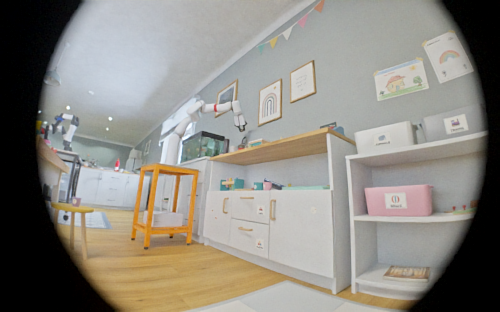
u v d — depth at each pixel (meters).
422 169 0.935
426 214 0.692
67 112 4.914
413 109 1.051
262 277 0.972
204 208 1.761
